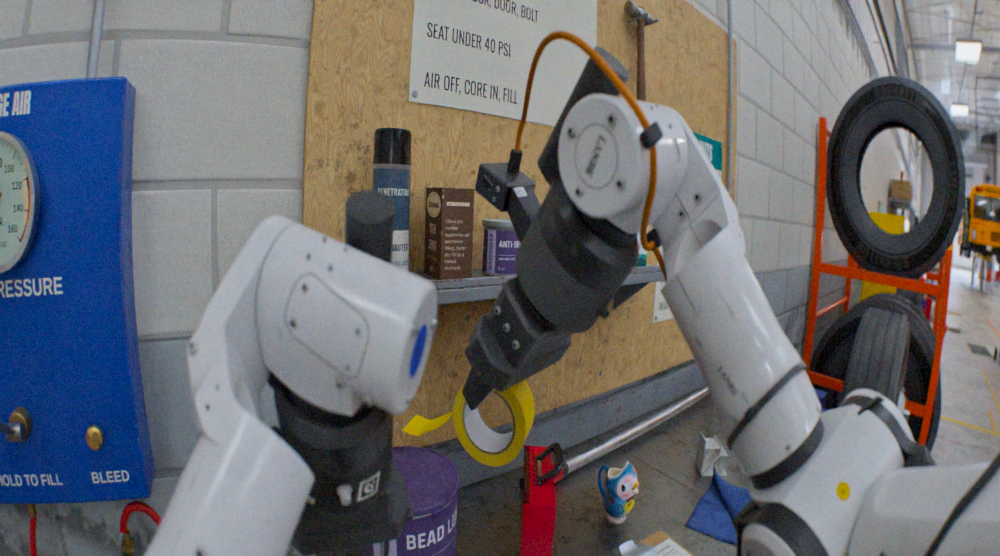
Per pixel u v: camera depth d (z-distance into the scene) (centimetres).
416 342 24.9
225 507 16.6
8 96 34.1
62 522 48.3
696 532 83.9
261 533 17.4
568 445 119.0
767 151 190.3
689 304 29.0
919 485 16.5
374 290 23.6
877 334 149.6
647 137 26.2
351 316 23.0
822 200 242.0
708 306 28.0
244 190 68.6
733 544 78.6
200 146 62.9
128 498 51.4
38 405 41.0
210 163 64.3
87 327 46.7
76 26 45.3
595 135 28.7
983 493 11.6
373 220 27.9
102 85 44.8
